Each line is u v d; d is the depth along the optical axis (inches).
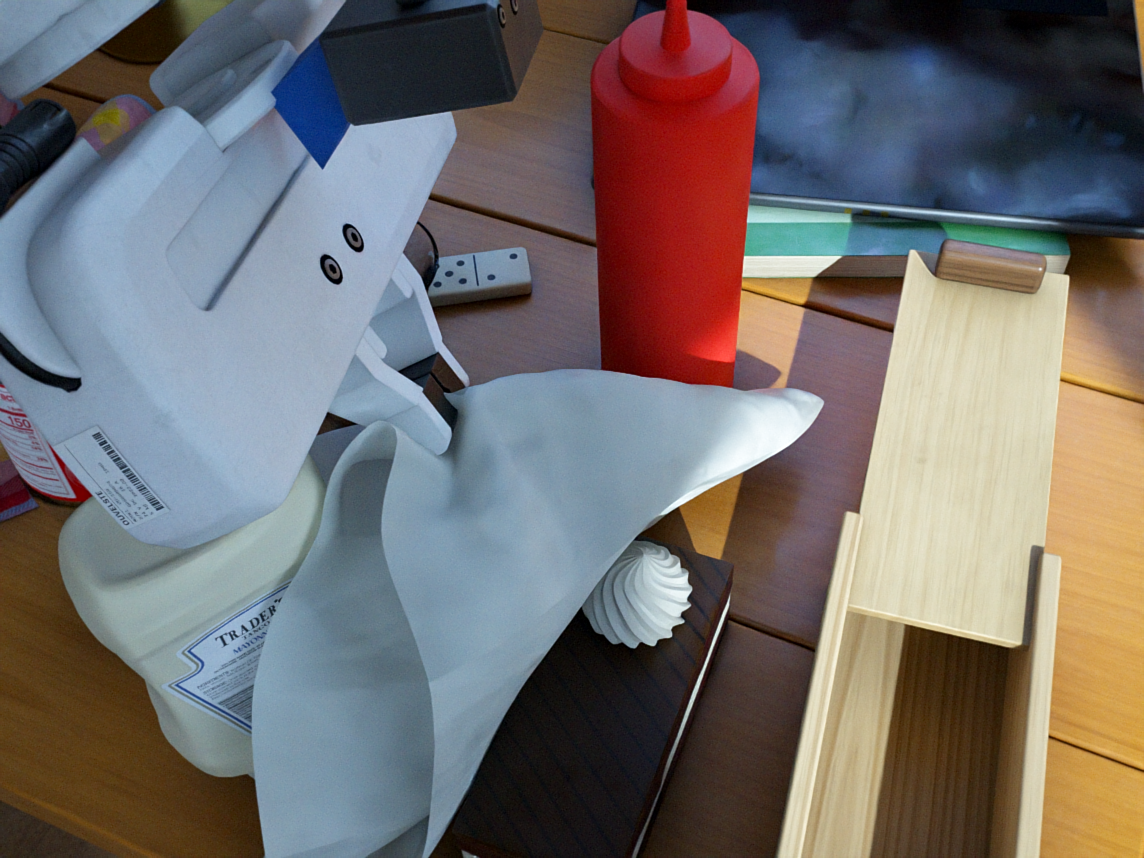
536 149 25.56
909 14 26.26
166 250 11.09
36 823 48.50
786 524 20.05
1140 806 17.19
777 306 22.79
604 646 17.09
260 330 11.79
